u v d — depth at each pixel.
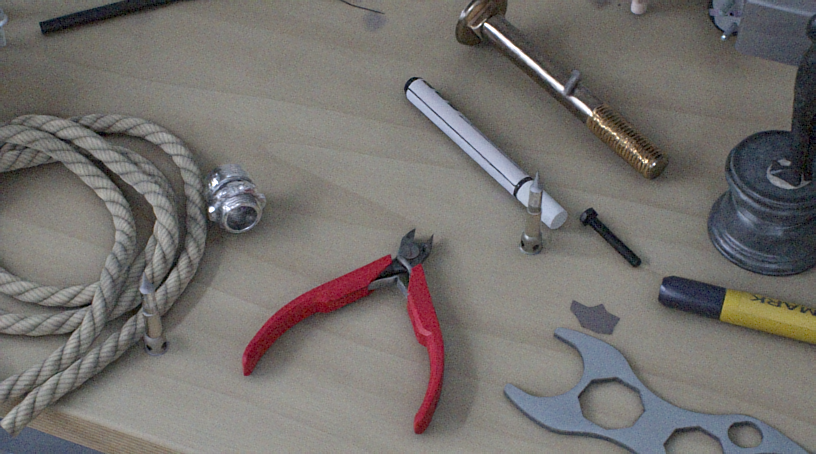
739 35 0.884
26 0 1.045
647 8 1.044
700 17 1.038
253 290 0.880
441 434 0.816
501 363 0.847
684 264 0.895
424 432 0.817
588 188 0.934
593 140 0.961
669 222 0.916
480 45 1.018
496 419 0.823
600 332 0.861
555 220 0.904
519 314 0.870
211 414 0.824
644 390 0.830
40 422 0.843
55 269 0.889
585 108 0.951
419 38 1.022
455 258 0.897
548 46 1.018
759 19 0.870
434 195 0.929
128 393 0.832
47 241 0.903
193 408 0.826
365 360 0.848
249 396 0.831
